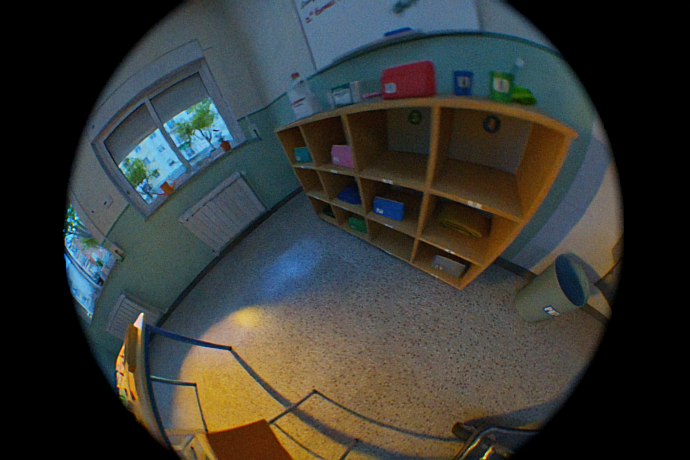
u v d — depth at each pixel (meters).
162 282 1.044
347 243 1.238
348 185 1.080
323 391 0.577
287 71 0.786
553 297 0.292
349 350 0.708
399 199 0.890
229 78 0.891
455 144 0.521
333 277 1.055
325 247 1.272
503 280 0.670
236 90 1.005
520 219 0.285
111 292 0.491
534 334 0.390
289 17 0.412
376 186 0.830
